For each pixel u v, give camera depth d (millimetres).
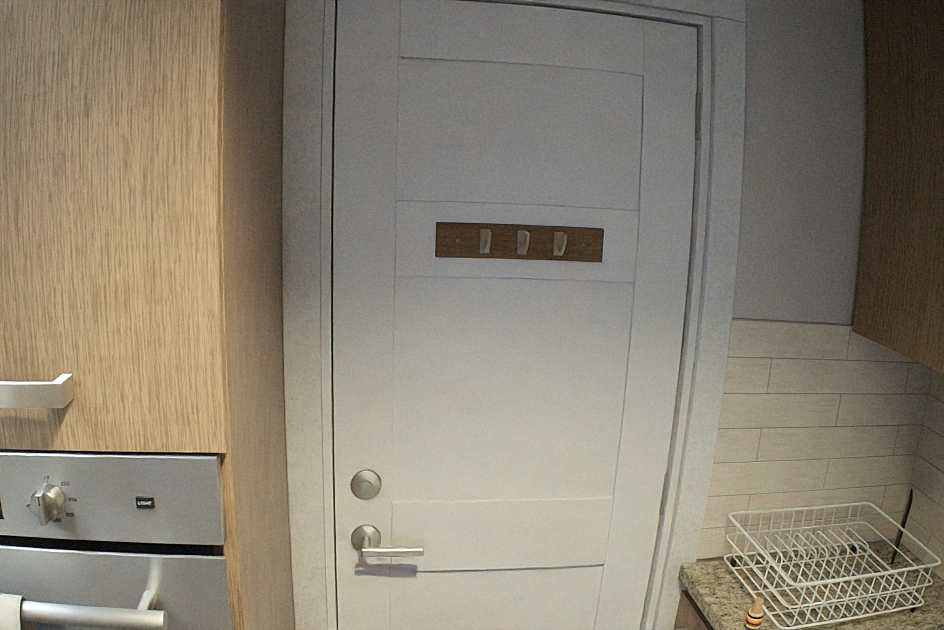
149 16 684
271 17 1071
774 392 1530
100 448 816
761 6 1293
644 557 1659
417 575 1644
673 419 1571
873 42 1272
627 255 1457
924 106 1144
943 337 1166
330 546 1576
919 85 1147
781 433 1560
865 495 1628
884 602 1366
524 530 1617
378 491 1563
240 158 869
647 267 1466
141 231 750
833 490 1615
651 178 1414
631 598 1690
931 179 1160
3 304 760
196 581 868
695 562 1649
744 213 1421
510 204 1416
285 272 1389
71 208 737
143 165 730
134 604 874
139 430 812
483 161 1398
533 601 1683
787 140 1379
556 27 1319
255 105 968
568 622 1707
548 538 1627
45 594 865
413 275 1445
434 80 1348
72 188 731
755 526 1625
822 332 1497
